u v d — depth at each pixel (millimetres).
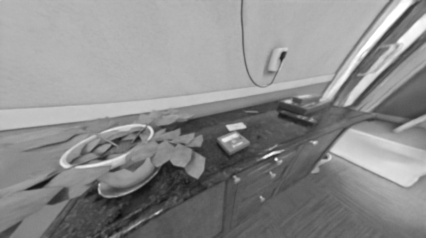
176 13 413
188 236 505
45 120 413
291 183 949
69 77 388
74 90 405
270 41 631
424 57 1710
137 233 328
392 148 1587
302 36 714
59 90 395
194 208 416
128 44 399
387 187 1164
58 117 419
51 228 266
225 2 462
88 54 379
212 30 482
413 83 1976
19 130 413
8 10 323
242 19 472
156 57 442
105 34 373
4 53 344
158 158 213
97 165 219
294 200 991
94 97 429
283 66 766
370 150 1538
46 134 291
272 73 753
